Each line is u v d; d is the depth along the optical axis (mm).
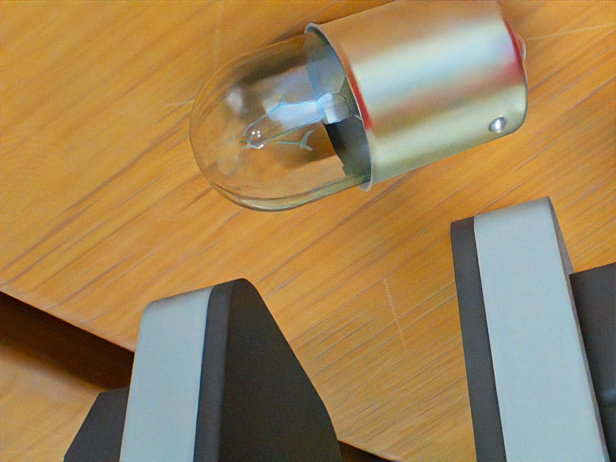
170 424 67
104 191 111
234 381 71
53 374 136
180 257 126
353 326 160
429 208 146
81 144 104
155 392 70
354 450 229
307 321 152
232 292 76
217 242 128
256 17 104
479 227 74
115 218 115
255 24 105
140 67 101
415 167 107
